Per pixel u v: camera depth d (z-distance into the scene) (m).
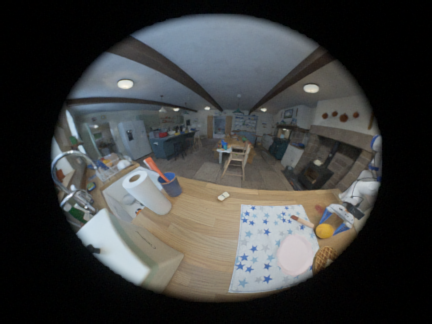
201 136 5.864
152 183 0.194
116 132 1.552
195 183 0.434
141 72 0.382
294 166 1.752
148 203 0.169
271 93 1.117
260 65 0.463
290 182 1.409
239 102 2.611
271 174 1.790
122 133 1.583
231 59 0.444
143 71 0.381
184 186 0.404
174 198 0.320
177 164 2.173
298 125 1.589
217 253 0.115
